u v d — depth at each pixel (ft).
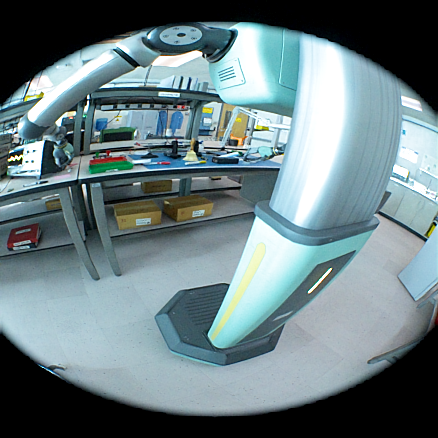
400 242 6.452
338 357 1.998
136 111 11.020
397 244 6.252
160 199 7.699
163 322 2.281
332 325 2.879
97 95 2.393
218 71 0.782
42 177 2.204
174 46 0.492
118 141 4.468
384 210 8.953
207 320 2.313
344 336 2.525
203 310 2.482
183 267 4.370
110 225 4.516
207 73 9.216
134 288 3.552
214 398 1.303
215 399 1.278
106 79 0.650
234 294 1.210
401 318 2.569
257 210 0.896
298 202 0.735
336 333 2.647
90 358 1.682
